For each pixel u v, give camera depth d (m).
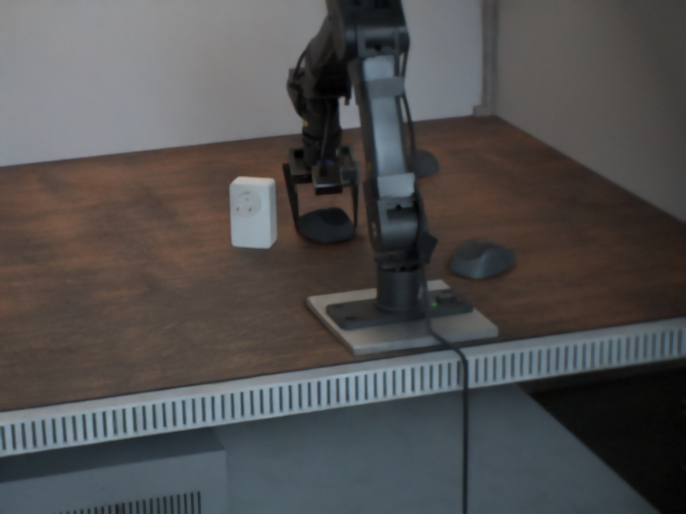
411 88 3.317
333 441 3.184
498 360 2.243
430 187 2.925
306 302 2.416
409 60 3.298
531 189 2.889
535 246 2.616
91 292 2.511
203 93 3.218
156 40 3.164
